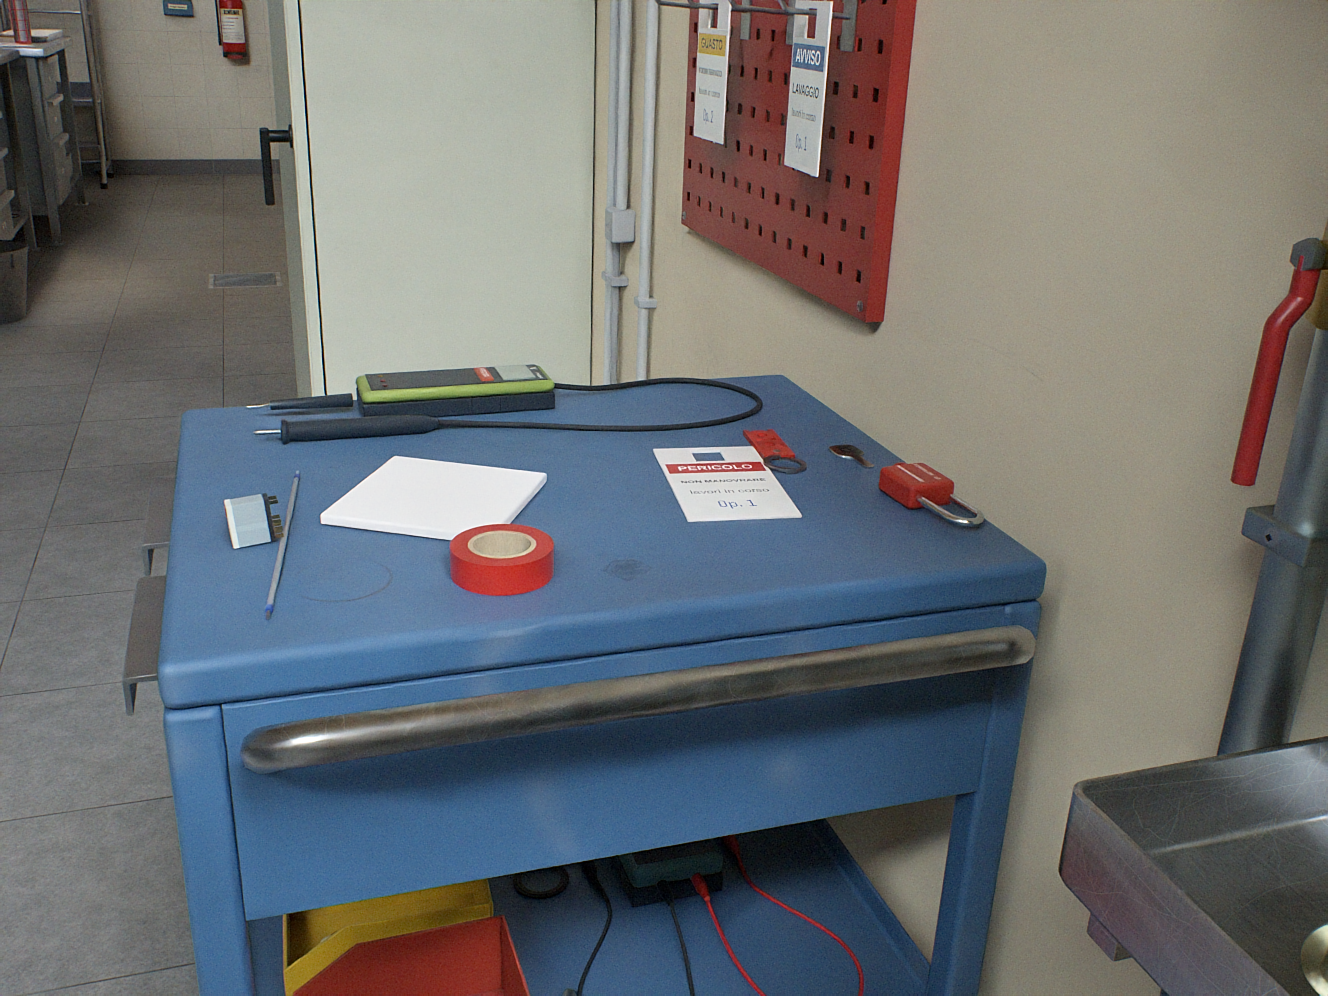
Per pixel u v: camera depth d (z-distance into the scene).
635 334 1.817
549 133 1.903
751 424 1.038
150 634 0.747
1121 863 0.522
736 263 1.417
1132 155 0.773
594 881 1.108
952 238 0.978
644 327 1.717
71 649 2.438
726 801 0.792
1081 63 0.812
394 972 0.947
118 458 3.409
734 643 0.749
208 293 5.226
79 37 7.851
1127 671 0.820
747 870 1.138
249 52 8.181
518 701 0.640
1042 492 0.893
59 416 3.713
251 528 0.774
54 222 6.013
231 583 0.731
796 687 0.684
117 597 2.649
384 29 1.778
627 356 1.866
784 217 1.234
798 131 1.099
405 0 1.772
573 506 0.859
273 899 0.715
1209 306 0.722
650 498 0.878
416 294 1.930
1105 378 0.816
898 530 0.841
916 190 1.024
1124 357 0.796
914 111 1.017
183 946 1.703
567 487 0.892
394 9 1.772
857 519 0.856
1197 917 0.480
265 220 6.857
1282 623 0.634
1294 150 0.654
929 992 0.951
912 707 0.812
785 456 0.960
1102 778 0.560
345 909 1.061
